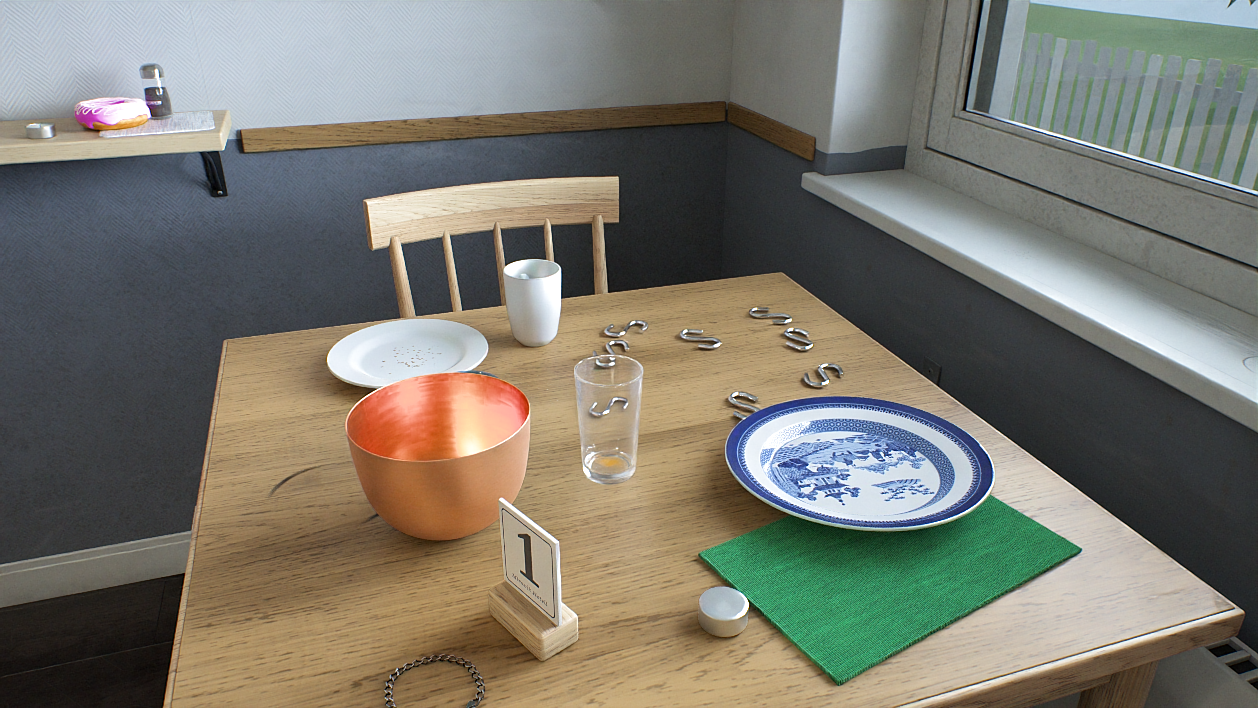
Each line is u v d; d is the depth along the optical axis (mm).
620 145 1804
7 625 1729
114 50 1459
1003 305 1152
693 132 1843
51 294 1579
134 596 1805
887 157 1548
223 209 1613
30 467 1690
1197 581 744
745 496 849
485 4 1613
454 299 1436
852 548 774
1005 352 1160
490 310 1246
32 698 1569
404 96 1633
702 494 852
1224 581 901
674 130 1828
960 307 1233
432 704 623
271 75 1549
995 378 1185
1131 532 803
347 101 1605
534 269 1153
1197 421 906
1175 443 934
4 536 1728
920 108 1499
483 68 1657
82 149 1328
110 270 1594
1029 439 1140
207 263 1642
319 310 1745
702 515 822
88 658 1654
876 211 1343
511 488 760
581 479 873
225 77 1527
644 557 768
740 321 1217
